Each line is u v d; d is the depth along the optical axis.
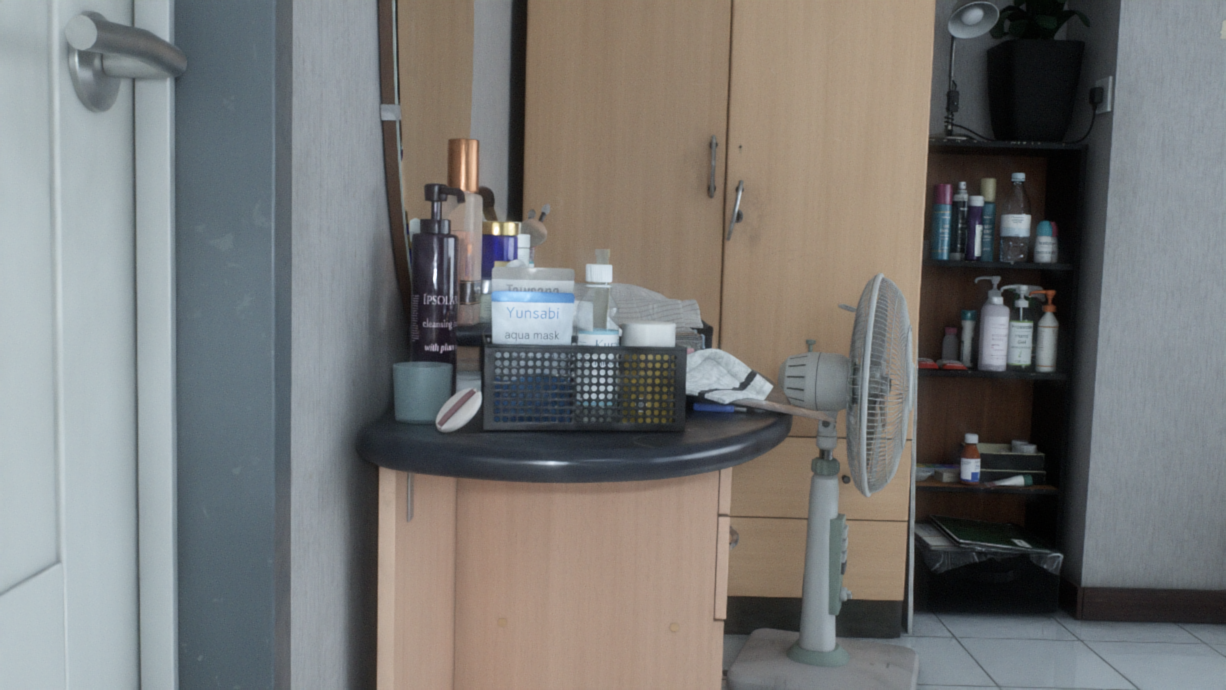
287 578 0.837
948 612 2.824
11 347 0.627
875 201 2.512
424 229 1.135
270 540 0.800
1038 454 2.909
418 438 0.986
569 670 1.495
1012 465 2.913
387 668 1.061
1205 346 2.740
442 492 1.345
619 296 2.030
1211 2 2.665
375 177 1.132
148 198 0.767
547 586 1.484
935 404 3.058
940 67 2.996
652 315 1.949
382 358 1.193
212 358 0.788
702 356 1.295
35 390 0.655
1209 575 2.793
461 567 1.482
